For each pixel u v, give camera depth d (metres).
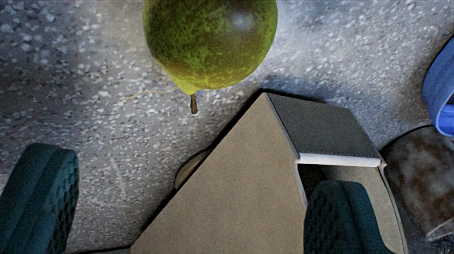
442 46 0.326
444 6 0.285
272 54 0.262
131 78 0.236
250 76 0.272
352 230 0.099
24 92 0.217
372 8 0.261
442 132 0.375
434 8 0.282
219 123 0.303
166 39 0.162
